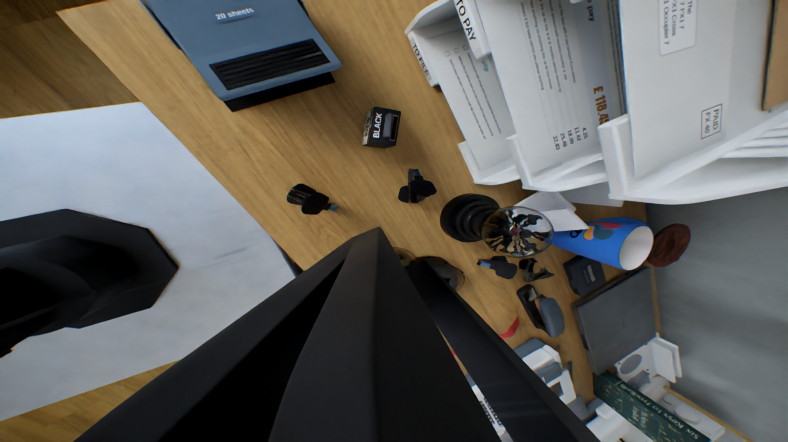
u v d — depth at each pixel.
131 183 0.337
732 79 0.203
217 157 0.272
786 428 0.616
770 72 0.209
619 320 0.588
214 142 0.268
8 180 0.300
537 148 0.270
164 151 0.338
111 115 0.312
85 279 0.285
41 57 0.694
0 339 0.236
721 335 0.602
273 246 0.417
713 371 0.687
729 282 0.514
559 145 0.279
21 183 0.304
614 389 0.613
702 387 0.758
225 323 0.427
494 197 0.404
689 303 0.617
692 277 0.570
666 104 0.185
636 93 0.172
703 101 0.197
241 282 0.417
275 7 0.214
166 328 0.400
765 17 0.195
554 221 0.384
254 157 0.283
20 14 0.662
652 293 0.645
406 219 0.365
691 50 0.178
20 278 0.266
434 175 0.360
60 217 0.317
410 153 0.339
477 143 0.349
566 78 0.258
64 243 0.306
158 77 0.240
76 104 0.740
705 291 0.566
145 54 0.233
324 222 0.329
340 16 0.272
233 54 0.207
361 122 0.309
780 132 0.209
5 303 0.248
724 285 0.525
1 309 0.244
